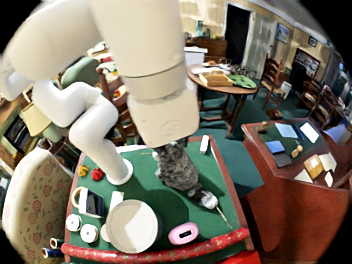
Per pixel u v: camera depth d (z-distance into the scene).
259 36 2.064
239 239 0.286
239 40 3.467
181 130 0.198
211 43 2.093
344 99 1.264
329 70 1.416
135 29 0.061
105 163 0.366
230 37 3.902
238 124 1.695
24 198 0.248
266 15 1.584
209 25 2.032
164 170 0.428
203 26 2.053
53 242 0.263
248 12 2.306
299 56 2.276
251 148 0.571
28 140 1.500
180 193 0.449
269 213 0.402
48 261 0.224
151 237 0.245
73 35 0.058
